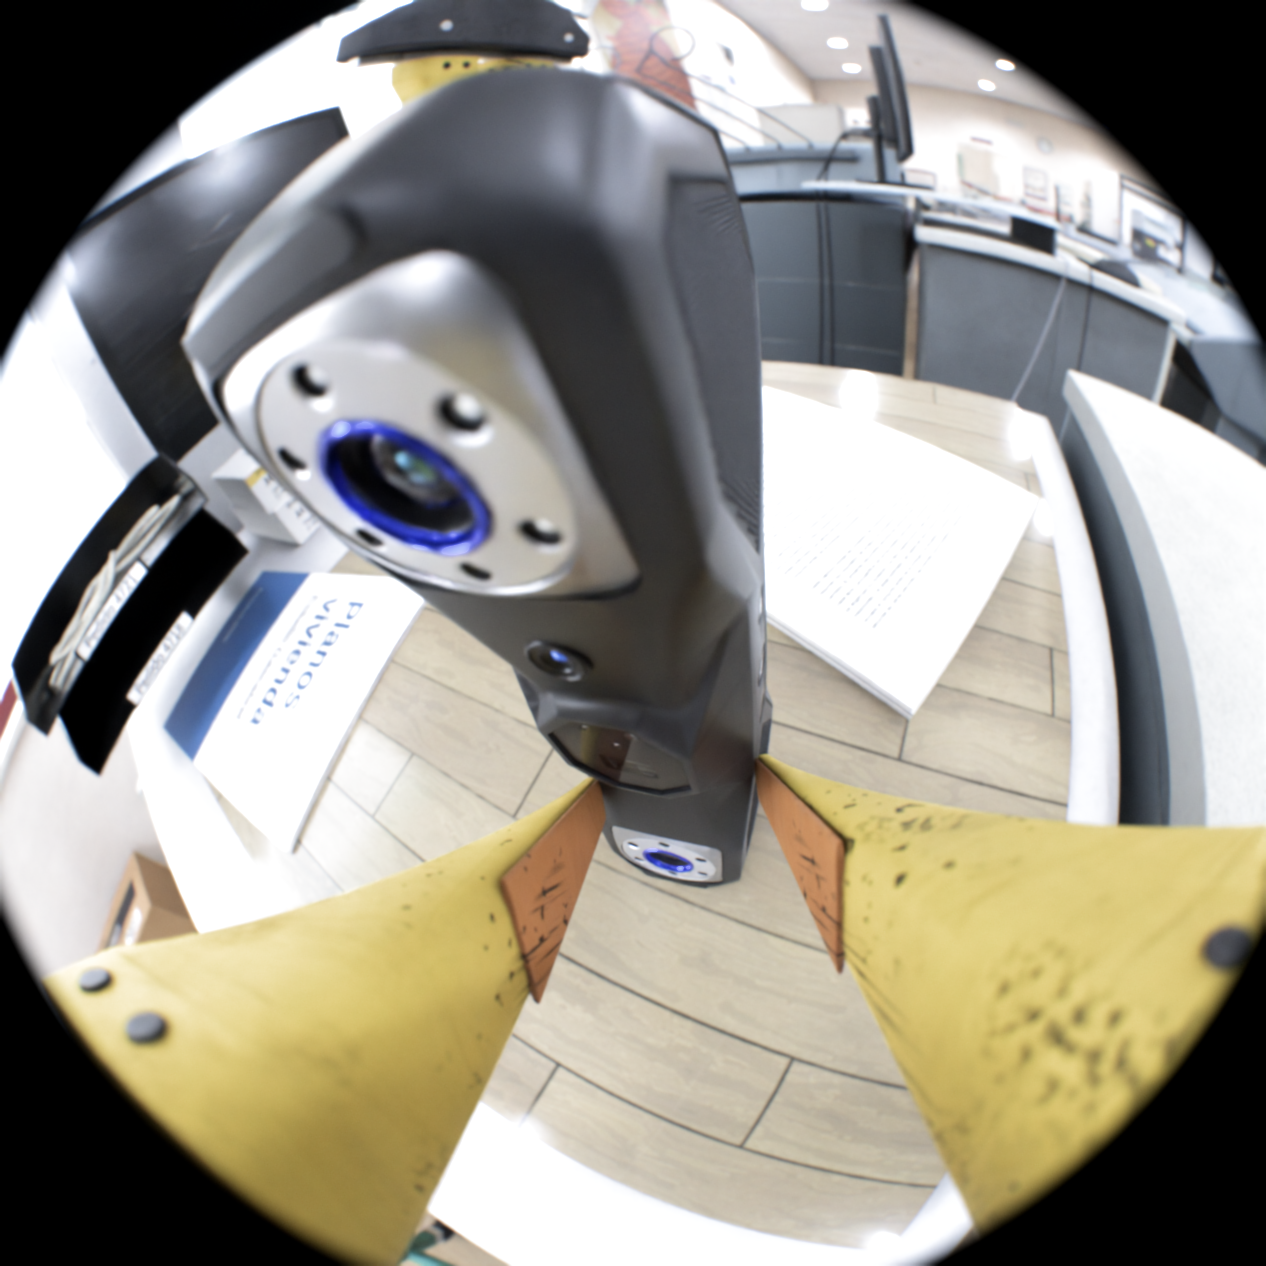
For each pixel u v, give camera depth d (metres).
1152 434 0.210
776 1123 0.107
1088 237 1.238
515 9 0.071
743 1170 0.095
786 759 0.200
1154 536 0.161
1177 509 0.164
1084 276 0.367
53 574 0.569
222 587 0.462
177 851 0.233
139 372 0.248
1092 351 0.468
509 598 0.055
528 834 0.080
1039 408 0.624
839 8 1.159
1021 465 0.280
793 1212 0.076
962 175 5.193
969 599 0.213
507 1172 0.105
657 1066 0.132
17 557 0.440
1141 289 0.325
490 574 0.052
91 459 0.604
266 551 0.475
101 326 0.179
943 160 4.033
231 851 0.227
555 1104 0.125
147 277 0.199
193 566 0.365
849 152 0.646
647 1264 0.067
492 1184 0.100
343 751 0.255
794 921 0.158
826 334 1.137
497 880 0.061
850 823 0.060
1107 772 0.149
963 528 0.242
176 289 0.239
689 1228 0.080
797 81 3.290
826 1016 0.131
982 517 0.244
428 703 0.263
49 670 0.218
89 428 0.446
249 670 0.324
